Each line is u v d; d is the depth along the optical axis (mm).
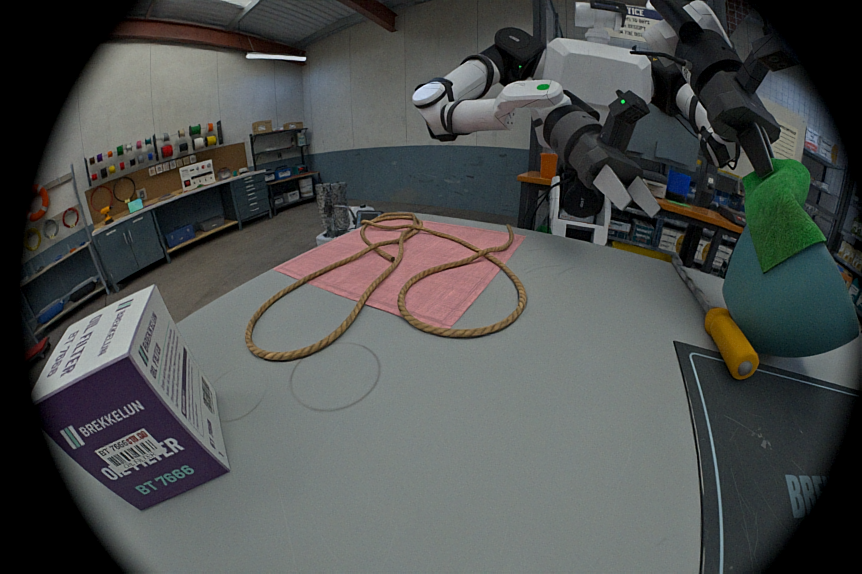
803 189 113
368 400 180
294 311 271
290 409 167
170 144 2661
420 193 4489
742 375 150
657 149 1227
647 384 180
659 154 1235
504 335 241
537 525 106
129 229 2132
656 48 229
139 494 72
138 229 2257
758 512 67
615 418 159
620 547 87
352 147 4655
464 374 202
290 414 164
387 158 4443
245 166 4048
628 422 154
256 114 3846
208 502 97
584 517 106
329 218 2435
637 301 285
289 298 293
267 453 136
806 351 114
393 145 4274
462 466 140
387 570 88
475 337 239
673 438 136
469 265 359
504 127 466
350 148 4685
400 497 123
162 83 2084
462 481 131
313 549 92
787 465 79
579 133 337
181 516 83
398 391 188
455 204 4297
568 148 359
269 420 157
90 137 1408
